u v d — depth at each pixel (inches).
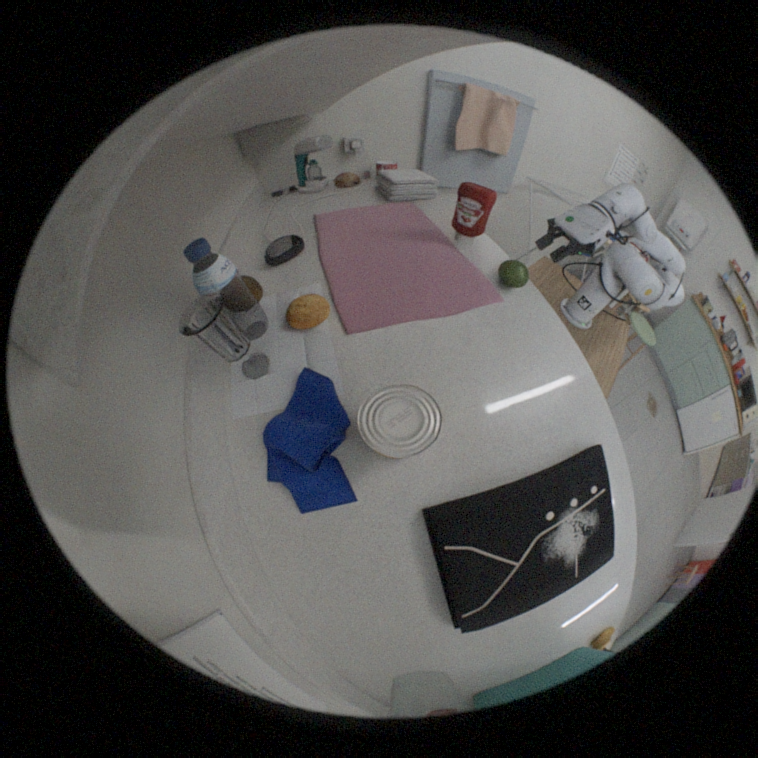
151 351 7.24
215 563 5.66
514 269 15.13
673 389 47.31
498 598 6.54
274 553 8.65
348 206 22.97
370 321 14.79
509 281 15.88
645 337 39.44
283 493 10.32
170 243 8.22
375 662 4.52
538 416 12.46
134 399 5.68
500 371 13.71
